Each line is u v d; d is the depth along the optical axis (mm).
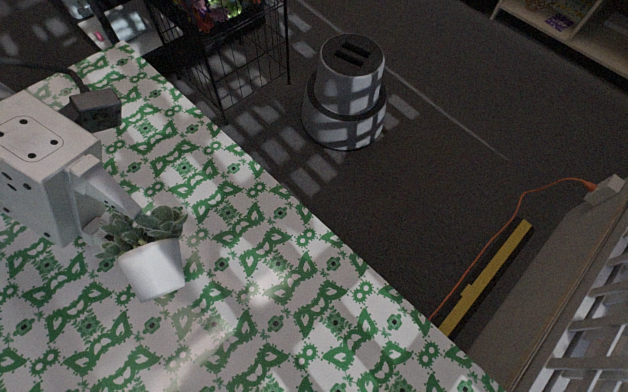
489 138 1689
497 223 1468
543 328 852
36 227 328
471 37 2053
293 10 2091
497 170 1599
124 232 298
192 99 1713
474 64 1940
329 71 1311
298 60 1884
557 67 1963
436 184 1546
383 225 1436
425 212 1476
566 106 1819
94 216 350
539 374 738
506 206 1510
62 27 1916
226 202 650
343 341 544
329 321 557
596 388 782
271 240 619
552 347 773
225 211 641
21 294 554
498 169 1602
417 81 1853
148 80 788
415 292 1310
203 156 697
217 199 652
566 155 1662
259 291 575
